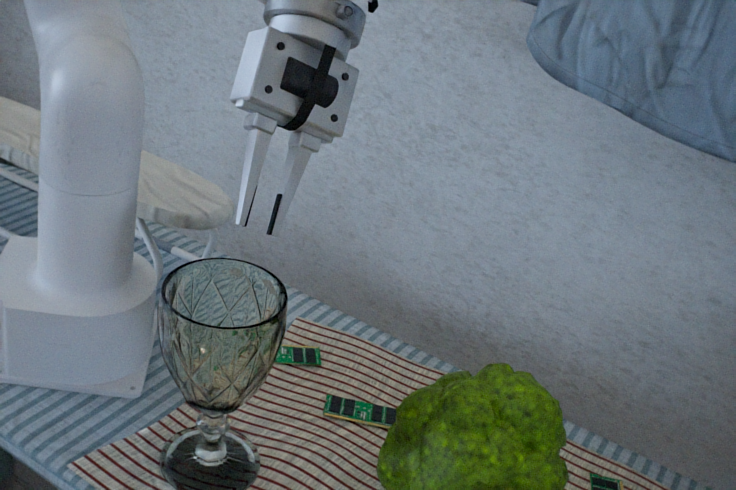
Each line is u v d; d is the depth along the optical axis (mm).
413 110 973
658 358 919
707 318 878
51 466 657
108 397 734
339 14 644
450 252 1008
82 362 722
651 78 727
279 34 644
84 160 660
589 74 746
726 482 923
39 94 1278
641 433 957
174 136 1166
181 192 855
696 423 920
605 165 882
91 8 724
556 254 941
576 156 895
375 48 972
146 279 766
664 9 705
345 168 1044
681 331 897
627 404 955
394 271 1056
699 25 693
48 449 668
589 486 743
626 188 879
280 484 682
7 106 961
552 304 963
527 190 935
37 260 759
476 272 999
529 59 887
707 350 889
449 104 949
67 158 659
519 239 958
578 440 799
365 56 982
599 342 949
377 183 1028
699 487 768
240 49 1066
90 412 714
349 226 1068
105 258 709
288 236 1122
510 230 960
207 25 1079
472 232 985
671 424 935
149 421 718
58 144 654
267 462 698
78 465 657
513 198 946
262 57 636
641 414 950
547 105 893
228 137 1120
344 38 662
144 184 856
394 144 1000
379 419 769
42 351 714
